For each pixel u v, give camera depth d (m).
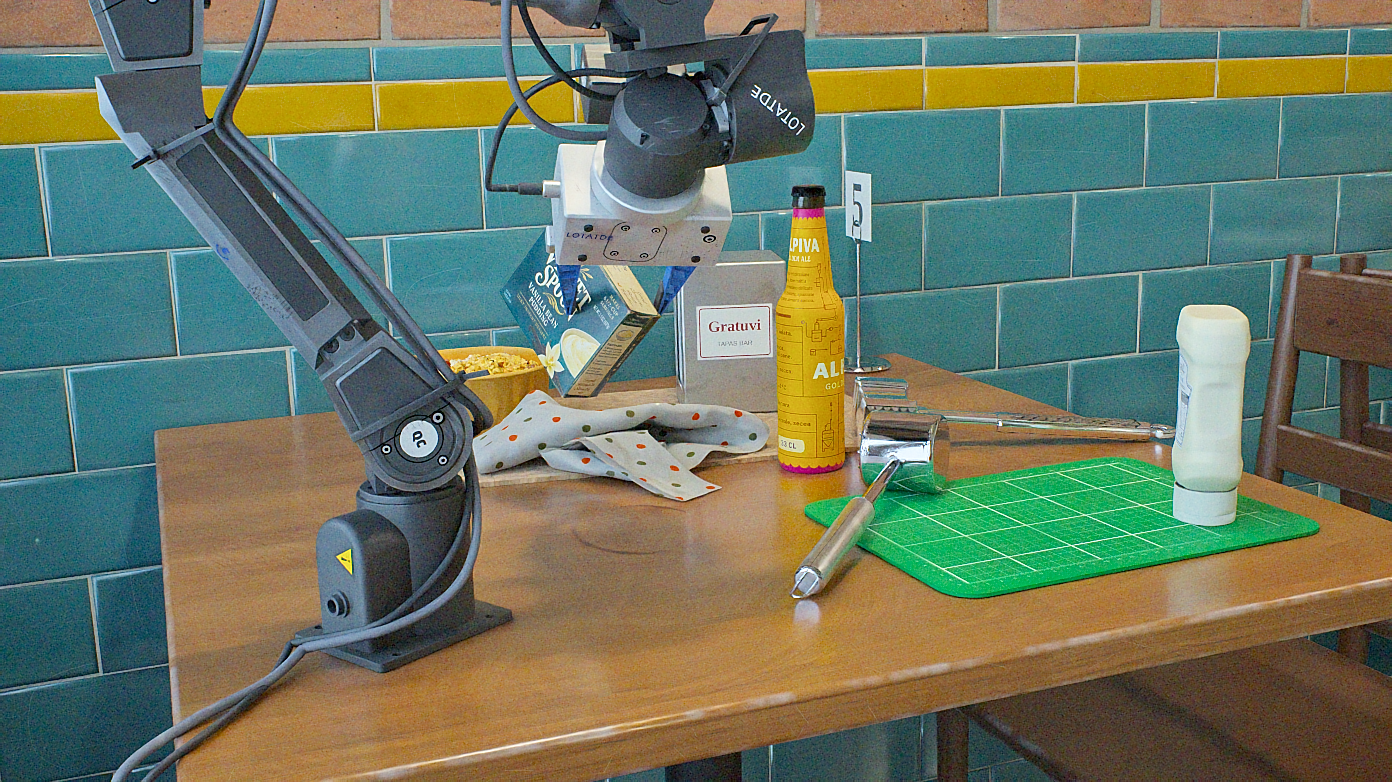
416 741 0.705
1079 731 1.339
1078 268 1.724
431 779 0.683
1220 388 0.956
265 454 1.267
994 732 1.370
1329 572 0.902
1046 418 1.226
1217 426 0.962
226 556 0.993
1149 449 1.202
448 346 1.466
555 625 0.850
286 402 1.420
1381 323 1.434
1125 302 1.759
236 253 0.760
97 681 1.404
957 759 1.476
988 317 1.692
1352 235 1.867
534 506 1.089
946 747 1.476
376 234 1.420
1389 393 1.943
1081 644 0.809
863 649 0.802
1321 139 1.819
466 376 0.788
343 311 0.784
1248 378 1.850
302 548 1.005
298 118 1.373
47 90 1.293
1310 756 1.279
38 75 1.286
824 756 1.724
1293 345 1.546
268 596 0.912
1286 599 0.861
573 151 0.898
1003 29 1.630
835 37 1.560
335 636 0.795
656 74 0.836
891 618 0.846
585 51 0.931
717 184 0.906
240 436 1.335
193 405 1.388
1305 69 1.790
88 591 1.387
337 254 0.750
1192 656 0.841
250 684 0.778
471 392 0.797
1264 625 0.856
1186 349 0.963
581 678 0.774
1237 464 0.965
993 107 1.644
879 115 1.592
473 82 1.427
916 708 0.776
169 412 1.381
